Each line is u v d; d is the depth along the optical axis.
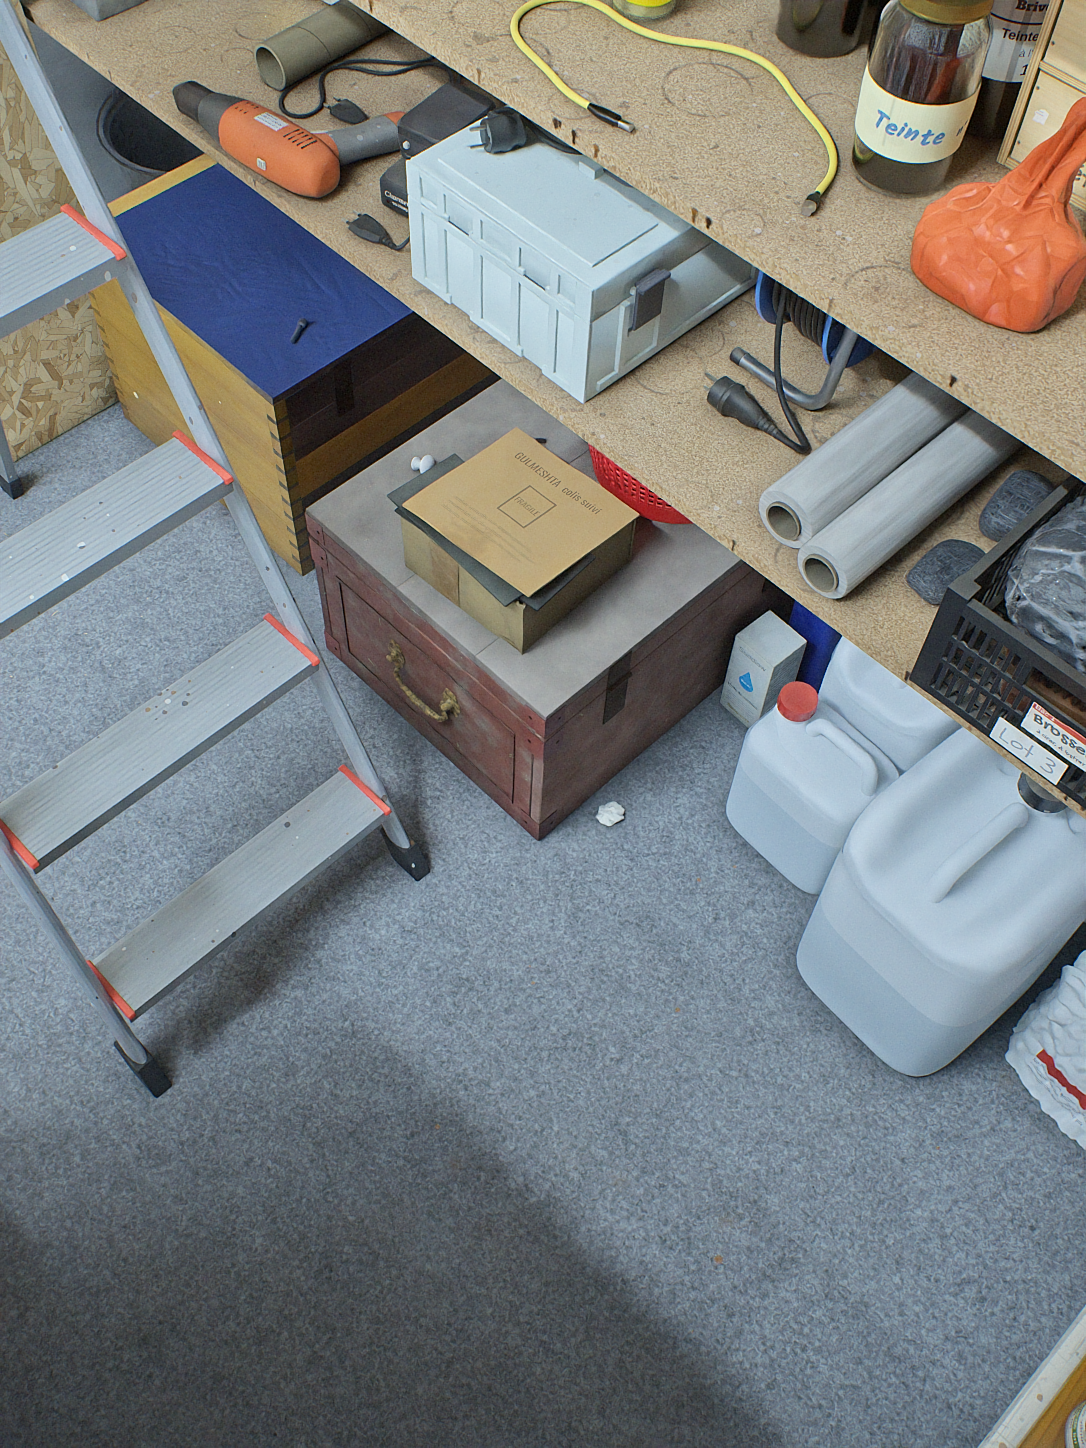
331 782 1.867
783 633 1.999
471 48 1.370
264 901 1.773
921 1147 1.785
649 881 1.972
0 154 2.049
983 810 1.662
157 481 1.518
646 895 1.960
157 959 1.727
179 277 2.034
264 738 2.076
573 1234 1.714
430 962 1.896
